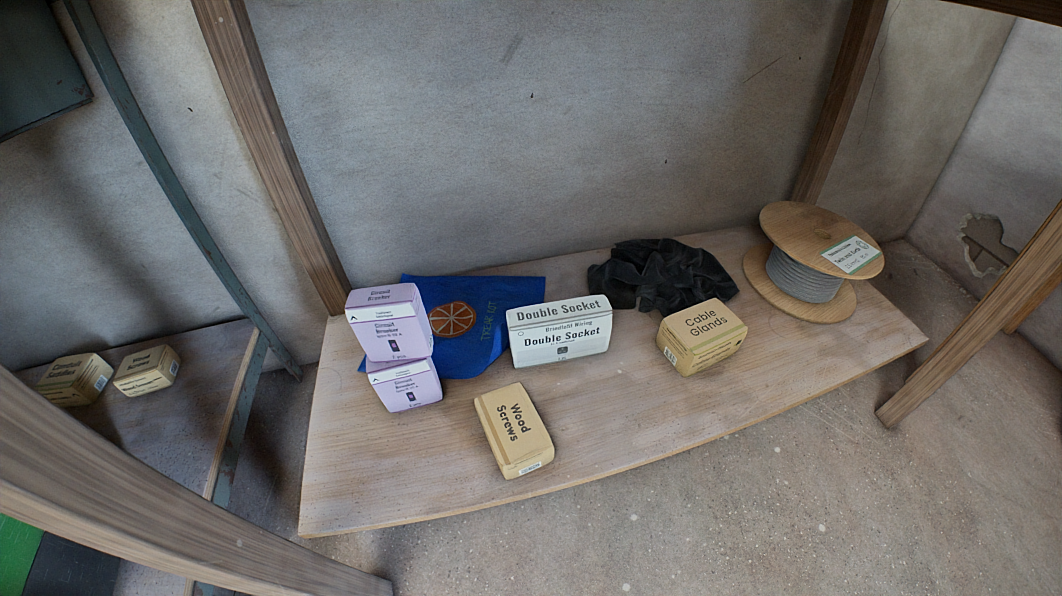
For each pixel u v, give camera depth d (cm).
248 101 39.5
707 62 58.9
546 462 45.6
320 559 33.7
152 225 51.3
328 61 45.4
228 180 51.5
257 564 24.1
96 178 42.8
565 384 55.2
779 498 57.7
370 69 47.9
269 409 73.9
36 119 24.5
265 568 24.9
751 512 56.6
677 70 59.1
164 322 64.3
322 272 60.0
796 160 79.2
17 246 42.8
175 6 33.6
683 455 65.8
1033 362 71.5
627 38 53.7
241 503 58.1
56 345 57.8
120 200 46.6
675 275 66.8
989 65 70.1
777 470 61.6
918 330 59.0
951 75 70.5
